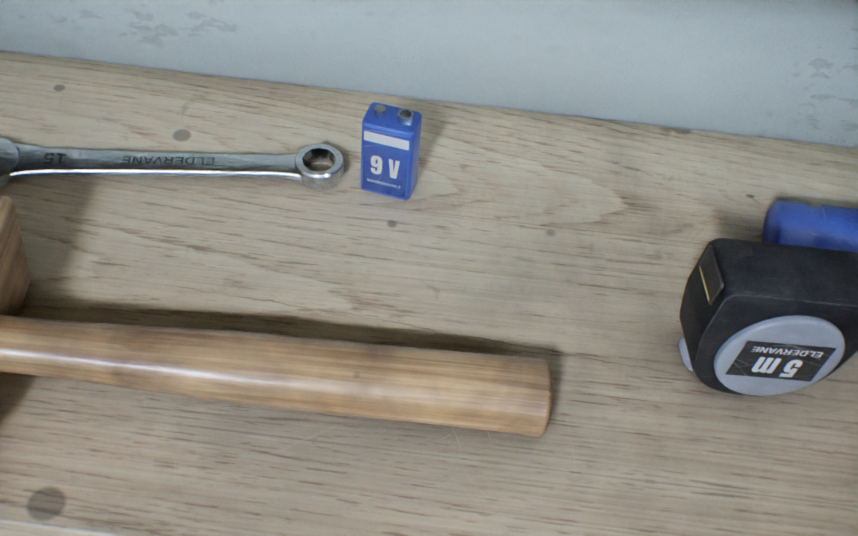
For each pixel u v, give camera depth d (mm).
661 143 586
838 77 563
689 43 557
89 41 595
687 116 592
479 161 568
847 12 534
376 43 577
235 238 521
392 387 435
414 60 582
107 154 545
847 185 573
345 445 448
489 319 497
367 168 536
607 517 433
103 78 594
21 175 535
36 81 588
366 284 507
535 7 550
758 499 443
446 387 437
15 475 430
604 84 581
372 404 436
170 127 571
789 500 444
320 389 433
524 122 591
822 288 433
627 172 569
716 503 441
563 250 529
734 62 563
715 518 436
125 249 512
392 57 582
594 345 491
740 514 438
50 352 429
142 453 440
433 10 558
